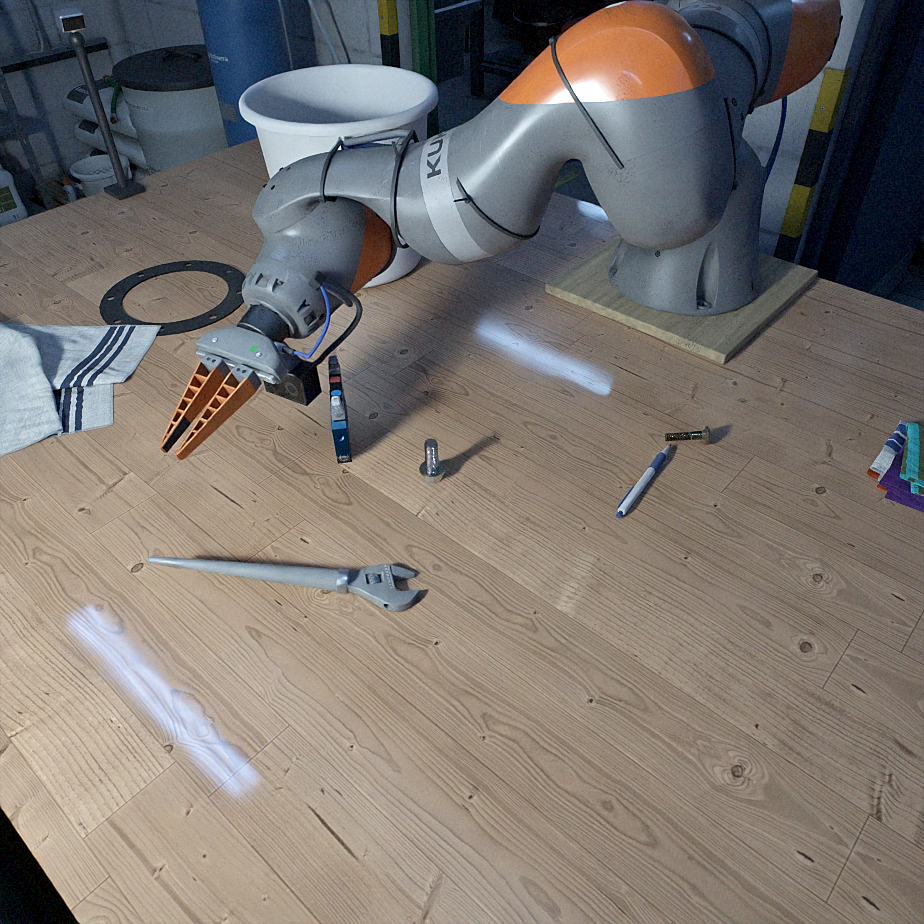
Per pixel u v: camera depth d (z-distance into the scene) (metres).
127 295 1.268
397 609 0.779
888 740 0.673
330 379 0.935
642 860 0.603
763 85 0.872
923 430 0.939
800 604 0.783
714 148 0.681
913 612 0.773
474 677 0.727
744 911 0.575
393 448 0.972
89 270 1.334
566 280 1.246
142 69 2.684
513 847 0.612
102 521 0.886
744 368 1.087
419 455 0.962
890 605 0.780
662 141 0.664
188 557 0.844
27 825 0.631
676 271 1.136
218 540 0.861
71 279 1.312
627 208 0.714
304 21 2.734
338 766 0.664
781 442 0.968
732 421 1.000
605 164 0.696
